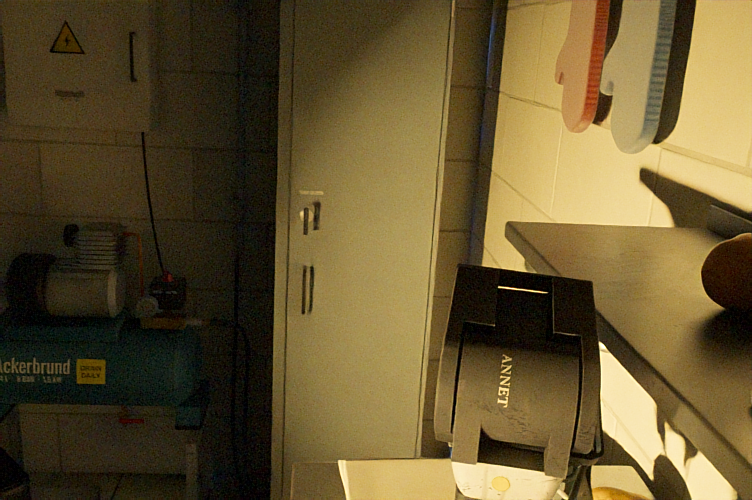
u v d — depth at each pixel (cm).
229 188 223.0
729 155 89.1
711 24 94.1
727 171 89.2
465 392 41.9
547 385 41.3
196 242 227.0
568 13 148.5
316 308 186.7
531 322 50.3
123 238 205.8
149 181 220.9
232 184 222.8
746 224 83.4
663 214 105.2
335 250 182.8
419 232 182.9
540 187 163.0
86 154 217.4
